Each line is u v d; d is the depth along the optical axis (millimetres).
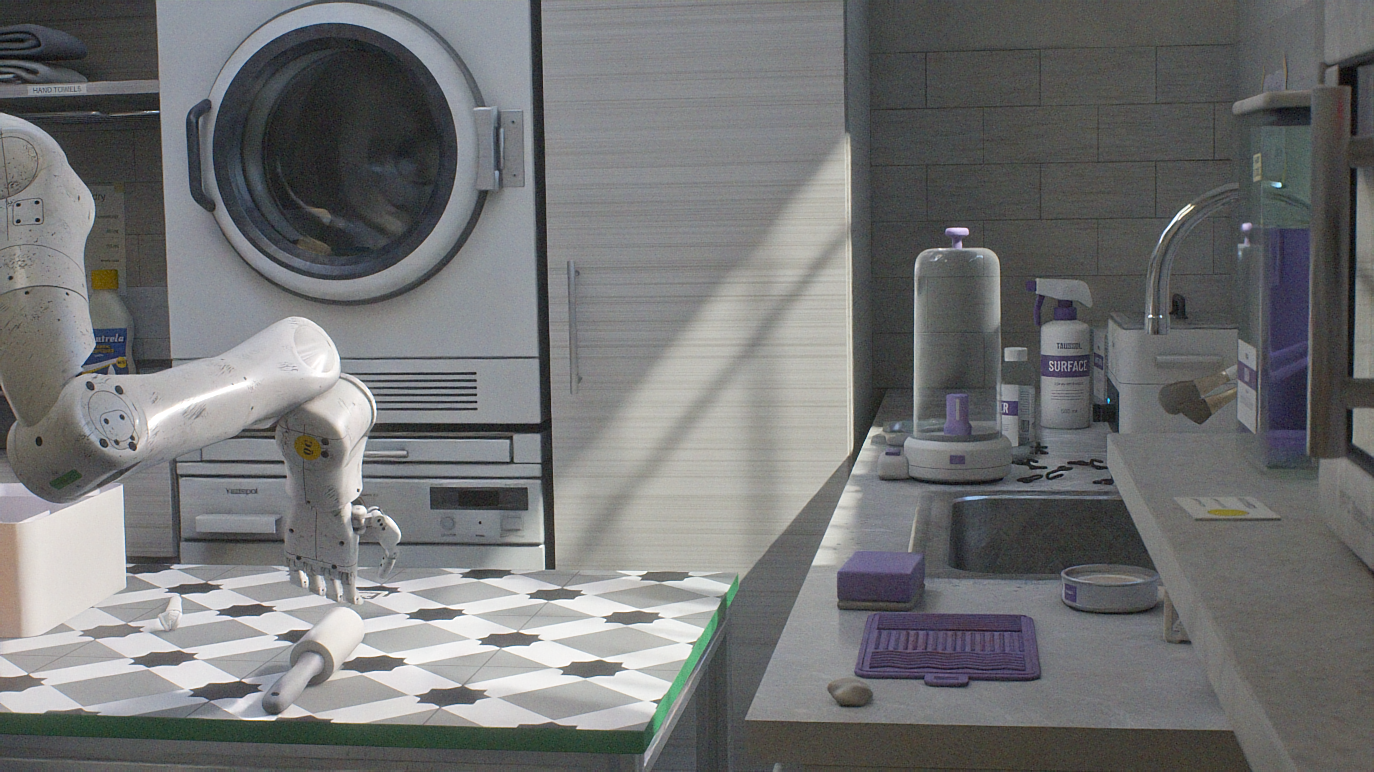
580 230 2820
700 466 2829
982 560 2161
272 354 1817
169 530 2977
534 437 2869
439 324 2873
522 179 2828
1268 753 533
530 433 2877
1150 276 1886
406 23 2803
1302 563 767
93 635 2302
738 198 2778
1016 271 3326
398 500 2909
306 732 1908
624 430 2841
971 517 2157
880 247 3358
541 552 2886
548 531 2923
